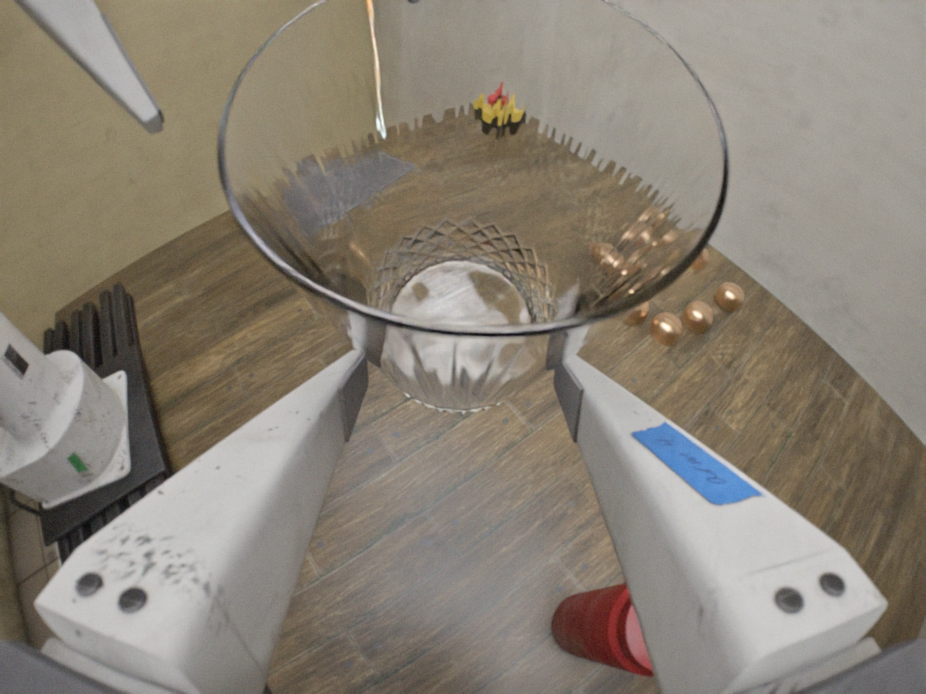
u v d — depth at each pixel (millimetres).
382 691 264
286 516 71
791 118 435
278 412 93
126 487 307
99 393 310
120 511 301
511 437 401
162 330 474
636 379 439
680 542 55
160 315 489
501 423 410
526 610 307
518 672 275
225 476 66
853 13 280
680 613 50
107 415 314
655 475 69
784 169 486
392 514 356
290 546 72
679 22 482
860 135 363
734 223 607
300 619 295
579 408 113
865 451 372
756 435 395
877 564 290
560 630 266
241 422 404
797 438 390
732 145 537
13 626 704
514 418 413
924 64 241
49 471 256
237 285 519
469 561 332
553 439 400
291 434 83
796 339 473
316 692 259
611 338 471
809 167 451
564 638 256
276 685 258
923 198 324
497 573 326
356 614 302
